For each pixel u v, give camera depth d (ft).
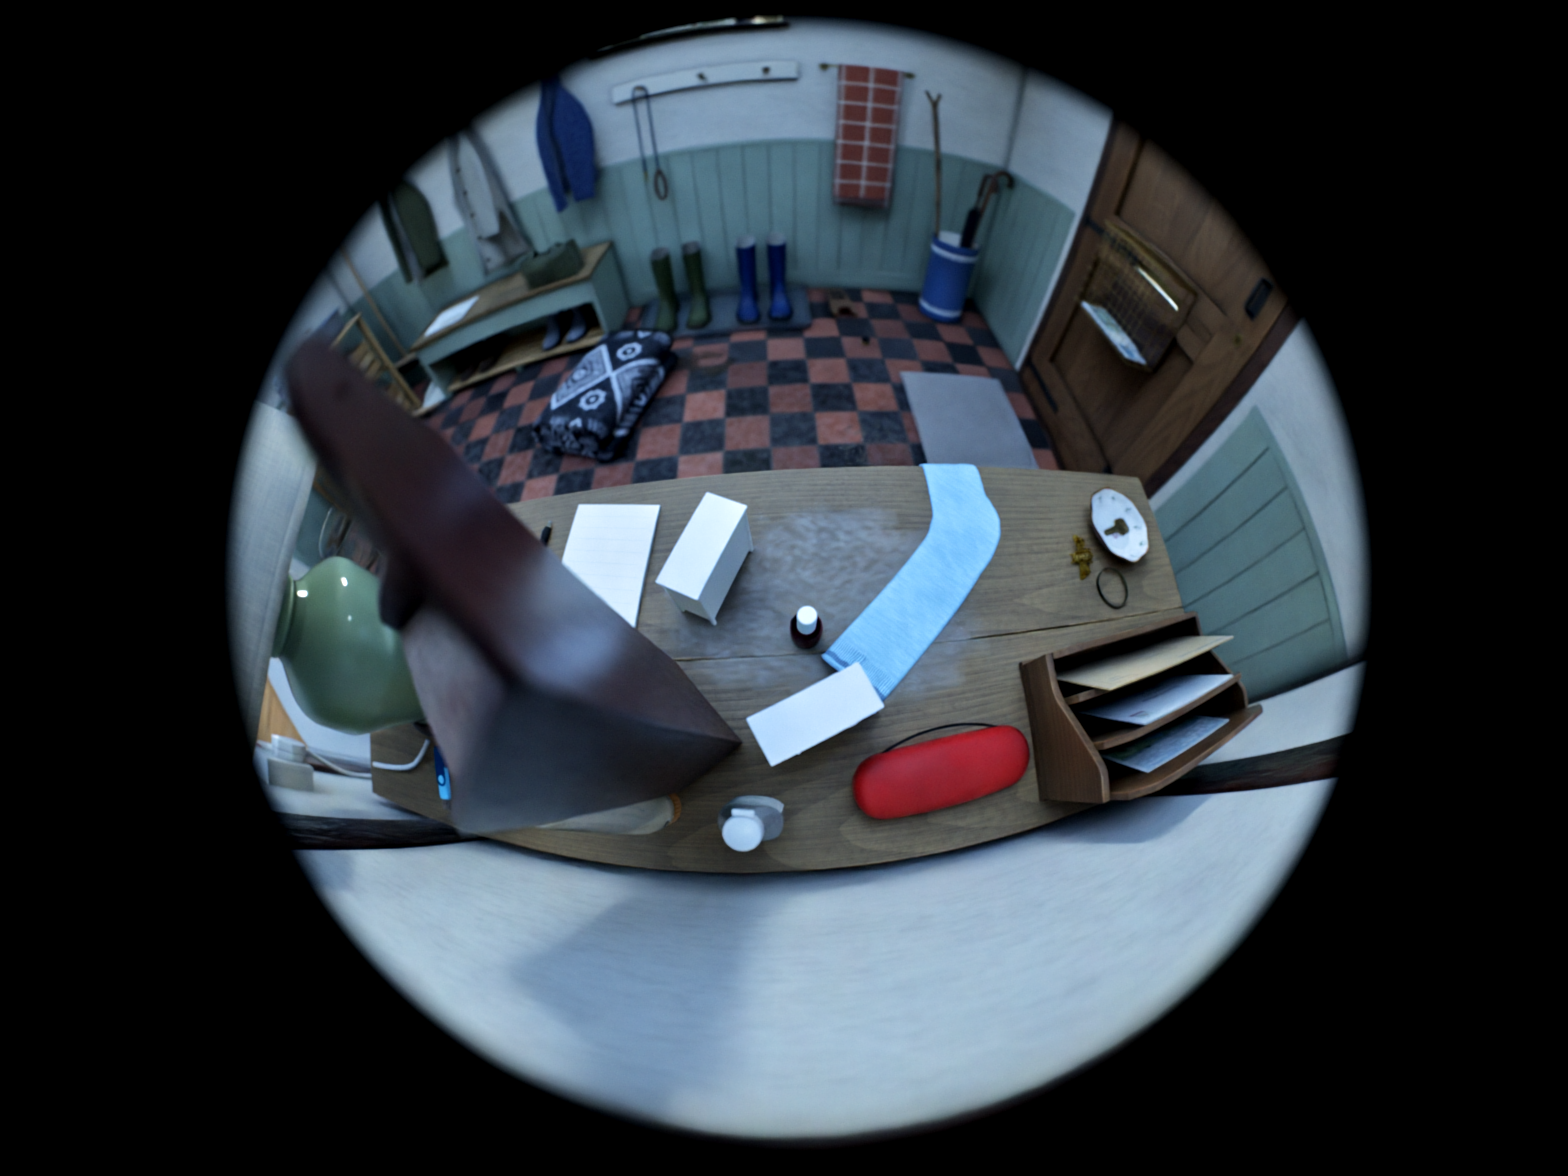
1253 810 0.446
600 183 3.648
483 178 2.464
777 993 0.435
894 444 4.903
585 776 0.430
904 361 5.483
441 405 5.587
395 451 0.184
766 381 5.291
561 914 0.657
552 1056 0.173
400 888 0.439
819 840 1.119
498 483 4.802
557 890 0.814
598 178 3.487
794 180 4.195
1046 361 4.658
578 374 4.649
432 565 0.179
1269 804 0.409
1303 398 1.040
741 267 5.232
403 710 0.901
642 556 1.419
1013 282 4.796
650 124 2.771
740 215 4.746
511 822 0.362
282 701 1.249
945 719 1.248
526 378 5.592
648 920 0.726
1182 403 2.493
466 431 5.239
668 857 1.089
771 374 5.343
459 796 0.257
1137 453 3.344
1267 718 1.103
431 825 1.017
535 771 0.318
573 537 1.449
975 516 1.494
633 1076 0.182
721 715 1.257
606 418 4.388
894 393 5.232
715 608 1.304
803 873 1.177
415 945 0.270
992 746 1.088
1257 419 1.610
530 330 5.897
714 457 4.830
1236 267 1.153
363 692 0.696
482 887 0.666
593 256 4.516
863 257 5.629
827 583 1.408
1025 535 1.477
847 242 5.344
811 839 1.121
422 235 2.857
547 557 0.534
